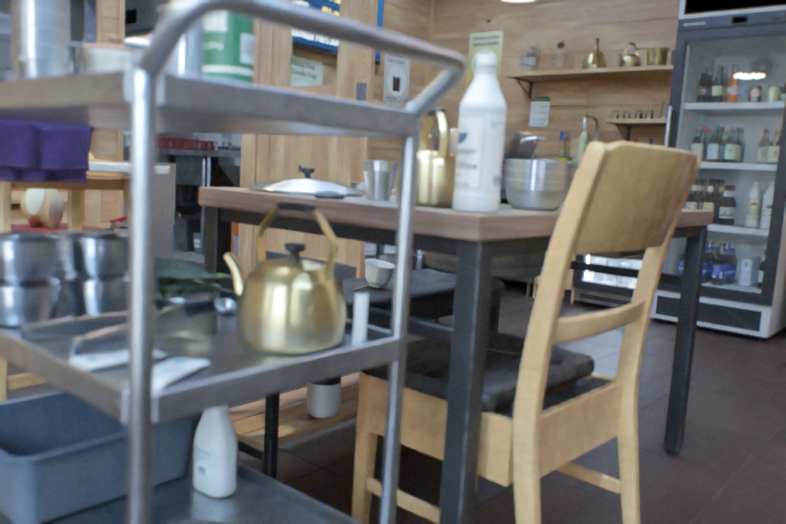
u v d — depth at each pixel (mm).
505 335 1621
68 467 1136
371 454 1420
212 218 1547
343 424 2150
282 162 4327
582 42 4864
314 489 1707
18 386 1713
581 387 1403
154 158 700
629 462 1450
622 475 1462
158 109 774
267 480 1287
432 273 2402
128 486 739
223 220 1535
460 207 1140
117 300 1149
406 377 1319
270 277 988
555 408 1255
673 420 2052
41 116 1099
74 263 1130
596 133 4737
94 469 1173
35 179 1374
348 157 3977
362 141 3891
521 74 4869
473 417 1148
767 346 3592
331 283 1009
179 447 1298
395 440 1066
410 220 1025
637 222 1178
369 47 798
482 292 1120
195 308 1258
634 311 1338
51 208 1899
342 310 1023
